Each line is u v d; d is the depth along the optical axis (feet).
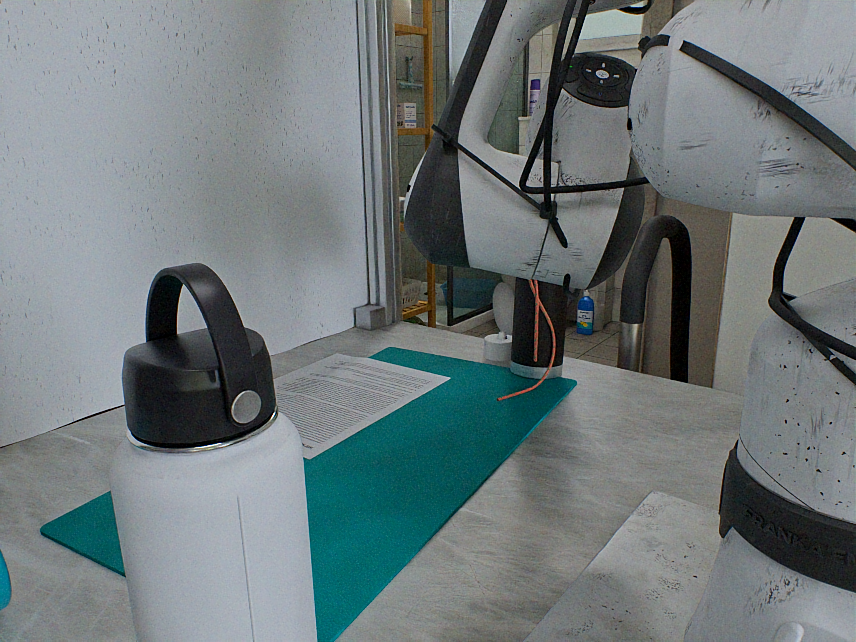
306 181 3.370
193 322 2.982
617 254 1.617
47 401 2.534
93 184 2.540
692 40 0.983
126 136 2.605
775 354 1.089
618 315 12.473
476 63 1.581
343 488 2.089
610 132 1.583
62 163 2.446
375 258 3.786
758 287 2.983
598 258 1.601
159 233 2.780
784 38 0.912
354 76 3.514
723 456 2.277
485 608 1.577
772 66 0.917
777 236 2.886
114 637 1.508
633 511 1.882
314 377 3.045
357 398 2.778
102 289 2.639
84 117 2.473
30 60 2.308
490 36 1.564
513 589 1.640
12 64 2.266
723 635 1.238
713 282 4.959
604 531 1.868
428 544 1.822
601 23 11.604
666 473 2.172
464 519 1.935
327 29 3.308
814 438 1.038
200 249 2.952
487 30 1.564
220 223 3.017
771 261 2.925
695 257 4.996
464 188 1.594
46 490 2.132
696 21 0.994
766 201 1.022
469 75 1.589
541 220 1.584
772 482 1.115
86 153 2.501
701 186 1.049
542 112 1.694
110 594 1.648
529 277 1.711
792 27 0.908
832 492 1.036
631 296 3.506
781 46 0.913
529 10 1.540
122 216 2.648
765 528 1.118
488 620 1.539
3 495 2.108
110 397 2.747
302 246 3.426
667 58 1.001
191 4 2.736
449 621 1.538
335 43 3.372
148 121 2.665
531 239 1.601
